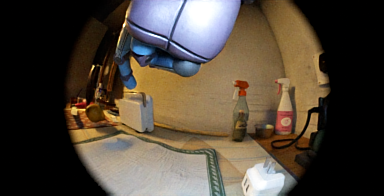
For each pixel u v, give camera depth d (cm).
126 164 8.1
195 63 5.2
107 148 9.2
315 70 13.9
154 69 51.4
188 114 44.0
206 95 43.3
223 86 42.1
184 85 46.0
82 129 10.0
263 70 38.5
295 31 19.3
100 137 11.1
